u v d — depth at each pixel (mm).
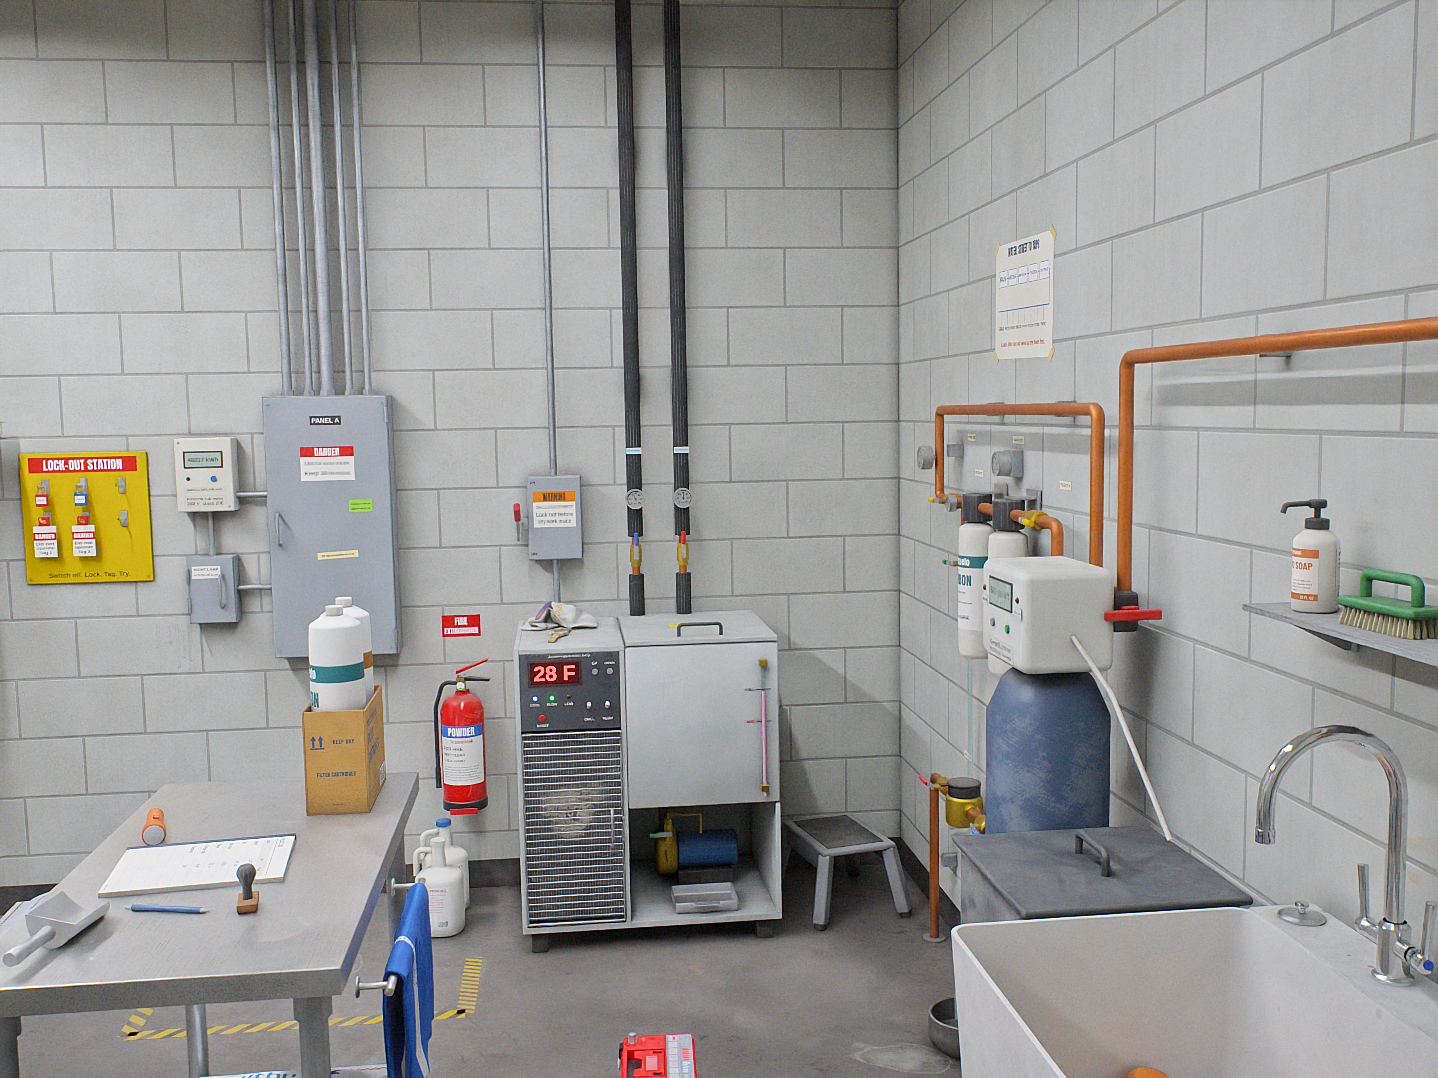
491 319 4433
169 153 4265
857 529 4648
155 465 4355
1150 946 2053
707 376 4534
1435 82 1766
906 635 4612
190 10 4230
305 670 4476
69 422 4311
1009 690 2665
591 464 4518
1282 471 2170
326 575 4331
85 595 4370
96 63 4213
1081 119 2953
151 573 4375
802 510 4618
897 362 4606
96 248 4268
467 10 4327
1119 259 2775
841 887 4558
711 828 4626
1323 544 1914
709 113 4448
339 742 2491
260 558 4423
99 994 1776
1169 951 2057
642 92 4416
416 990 2085
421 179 4362
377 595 4357
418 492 4461
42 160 4223
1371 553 1937
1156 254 2603
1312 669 2099
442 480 4466
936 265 4116
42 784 4413
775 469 4593
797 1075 3280
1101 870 2292
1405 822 1774
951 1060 3341
